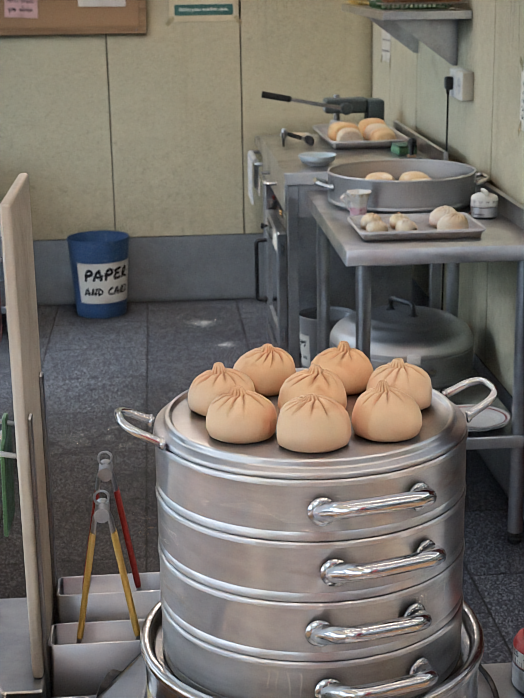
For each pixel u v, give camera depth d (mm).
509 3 3600
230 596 1082
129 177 5942
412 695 1116
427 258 3248
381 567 1020
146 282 6077
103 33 5745
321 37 5845
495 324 3884
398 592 1081
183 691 1115
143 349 5348
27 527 1450
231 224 6037
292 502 1042
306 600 1064
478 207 3584
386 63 5533
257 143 5800
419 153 4471
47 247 5996
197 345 5392
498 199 3682
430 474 1074
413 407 1093
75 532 3627
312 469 1041
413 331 3786
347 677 1085
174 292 6100
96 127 5871
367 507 1003
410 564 1029
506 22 3638
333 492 1039
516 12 3534
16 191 1429
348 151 4546
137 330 5628
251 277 6110
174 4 5754
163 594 1170
